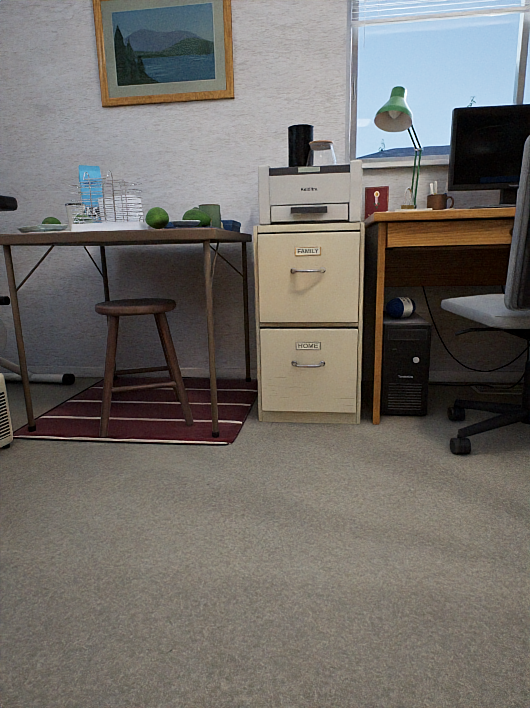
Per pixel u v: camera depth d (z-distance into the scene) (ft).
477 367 7.235
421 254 6.784
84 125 7.212
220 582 3.024
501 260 6.660
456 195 6.740
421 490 4.100
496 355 7.158
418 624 2.652
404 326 5.624
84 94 7.111
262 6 6.536
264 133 6.897
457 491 4.069
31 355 8.198
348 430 5.479
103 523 3.715
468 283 6.787
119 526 3.669
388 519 3.677
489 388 6.949
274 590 2.942
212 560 3.241
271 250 5.279
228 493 4.127
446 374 7.285
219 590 2.954
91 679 2.358
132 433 5.473
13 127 7.363
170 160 7.158
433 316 7.154
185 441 5.207
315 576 3.059
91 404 6.563
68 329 7.997
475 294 7.003
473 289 6.991
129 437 5.363
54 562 3.259
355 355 5.416
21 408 6.540
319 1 6.431
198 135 7.025
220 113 6.916
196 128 7.006
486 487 4.124
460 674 2.337
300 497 4.032
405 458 4.723
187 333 7.732
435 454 4.797
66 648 2.547
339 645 2.525
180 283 7.562
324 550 3.319
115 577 3.094
